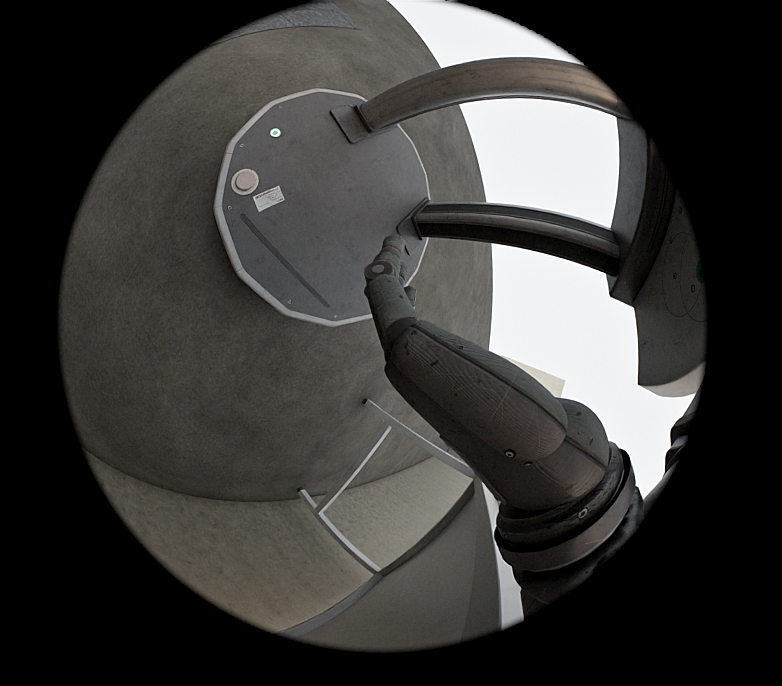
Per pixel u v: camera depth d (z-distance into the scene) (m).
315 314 0.371
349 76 0.290
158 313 0.243
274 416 0.611
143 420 0.183
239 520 0.368
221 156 0.230
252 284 0.260
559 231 0.238
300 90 0.242
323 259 0.346
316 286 0.354
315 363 0.704
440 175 0.921
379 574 0.333
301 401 0.697
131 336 0.171
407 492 1.699
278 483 0.682
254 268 0.254
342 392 0.867
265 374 0.552
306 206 0.280
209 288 0.355
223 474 0.435
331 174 0.286
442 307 1.410
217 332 0.401
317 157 0.249
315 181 0.271
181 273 0.278
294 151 0.215
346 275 0.399
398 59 0.306
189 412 0.340
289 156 0.214
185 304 0.308
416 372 0.054
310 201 0.282
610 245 0.153
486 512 0.196
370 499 1.261
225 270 0.377
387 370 0.079
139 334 0.195
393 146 0.352
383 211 0.412
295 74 0.179
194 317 0.337
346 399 0.903
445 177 0.965
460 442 0.051
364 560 0.418
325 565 0.362
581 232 0.202
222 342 0.418
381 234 0.433
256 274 0.259
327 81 0.266
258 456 0.574
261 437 0.577
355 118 0.245
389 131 0.322
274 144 0.184
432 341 0.053
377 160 0.341
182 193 0.198
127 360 0.157
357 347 0.854
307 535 0.540
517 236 0.321
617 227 0.127
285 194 0.244
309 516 0.712
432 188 0.903
